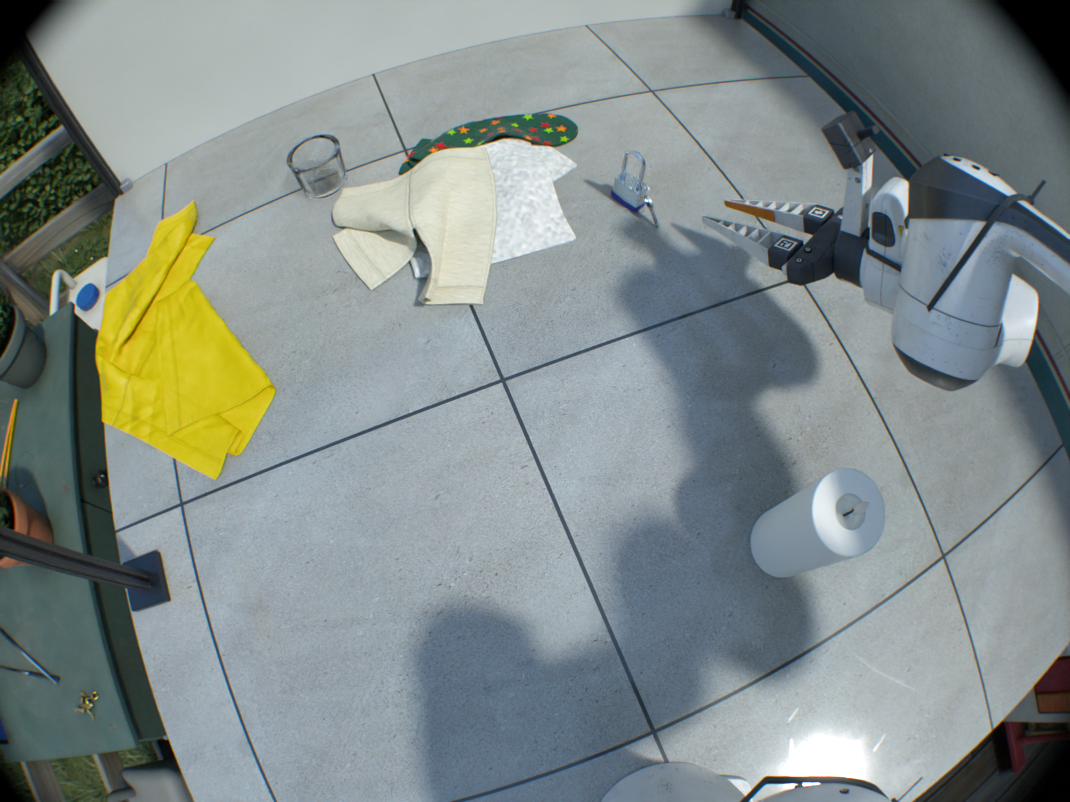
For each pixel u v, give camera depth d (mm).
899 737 464
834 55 1015
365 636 532
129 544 563
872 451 585
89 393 899
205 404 616
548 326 646
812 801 176
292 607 542
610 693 509
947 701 472
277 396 625
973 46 624
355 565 557
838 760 464
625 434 600
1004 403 602
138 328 666
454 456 596
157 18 533
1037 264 246
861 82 988
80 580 686
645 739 490
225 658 520
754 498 572
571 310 653
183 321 661
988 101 673
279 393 626
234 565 557
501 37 855
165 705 496
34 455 763
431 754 489
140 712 671
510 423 607
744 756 476
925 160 934
